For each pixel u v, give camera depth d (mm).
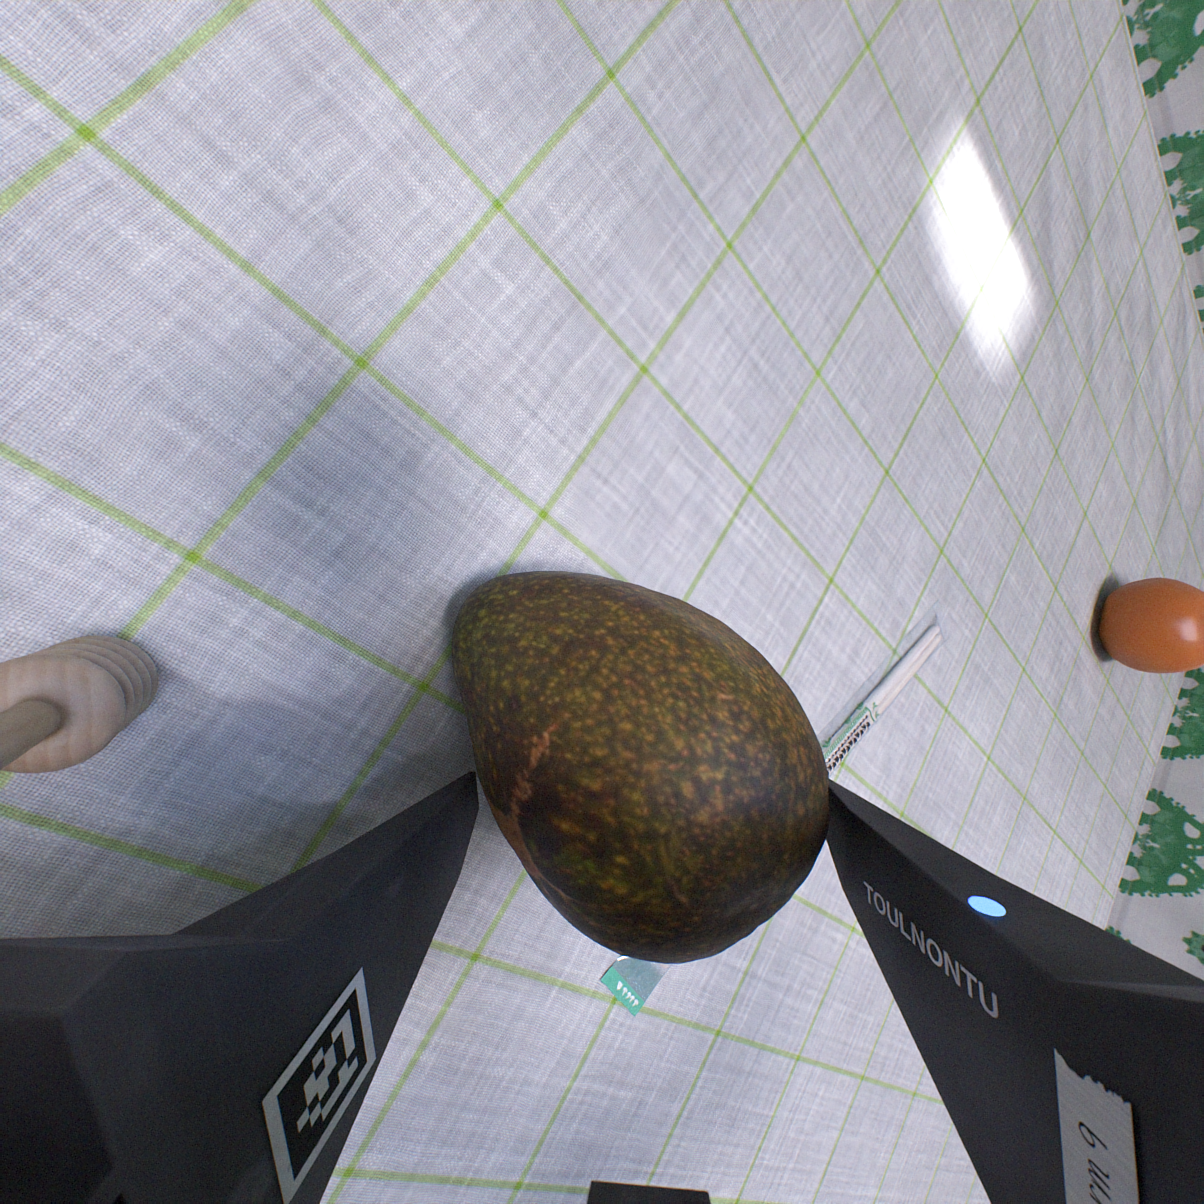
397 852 88
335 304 123
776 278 190
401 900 89
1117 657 344
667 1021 190
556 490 153
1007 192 262
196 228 109
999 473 277
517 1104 162
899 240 223
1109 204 319
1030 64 264
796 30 186
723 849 86
